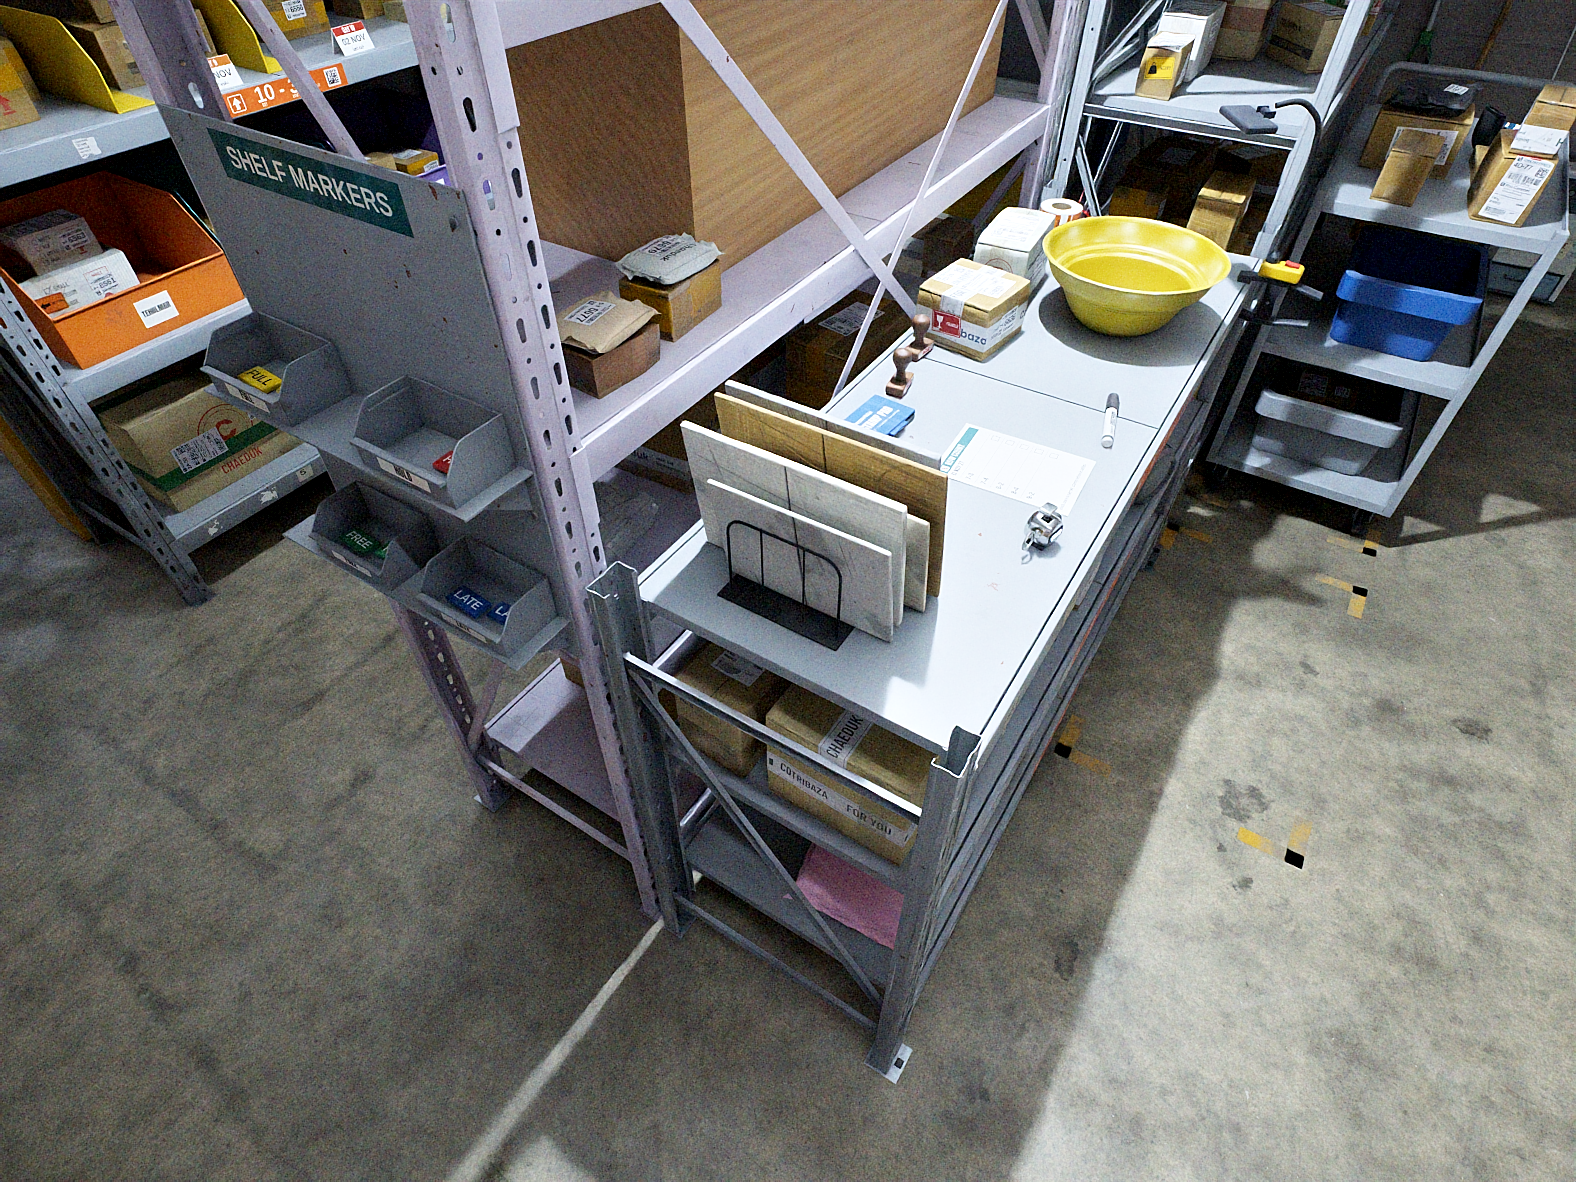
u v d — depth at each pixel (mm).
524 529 1047
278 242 961
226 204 974
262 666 2220
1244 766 1988
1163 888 1780
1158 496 1819
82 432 1995
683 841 1644
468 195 750
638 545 1540
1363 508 2435
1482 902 1755
